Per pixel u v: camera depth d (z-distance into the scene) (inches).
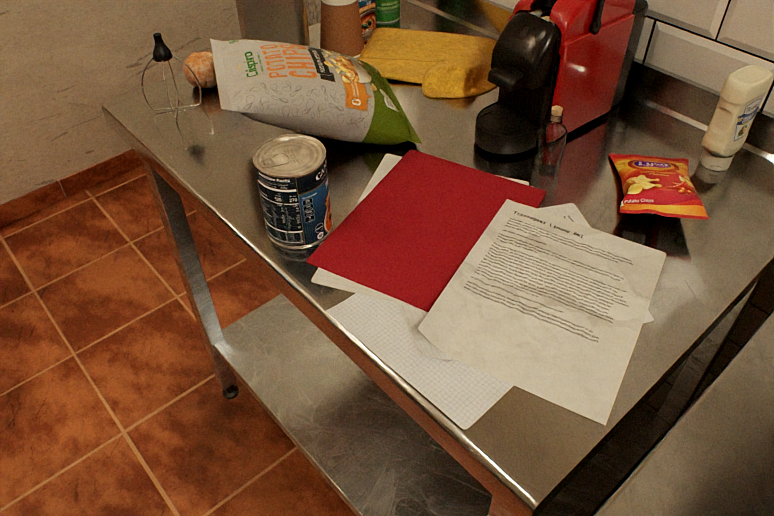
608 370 25.63
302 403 54.07
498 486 22.80
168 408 64.48
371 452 50.67
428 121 39.42
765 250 30.66
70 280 77.93
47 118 82.36
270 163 28.93
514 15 34.03
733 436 22.51
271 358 57.57
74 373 67.71
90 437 62.07
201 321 56.04
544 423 23.93
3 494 57.73
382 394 54.64
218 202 33.85
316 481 58.61
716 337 42.69
